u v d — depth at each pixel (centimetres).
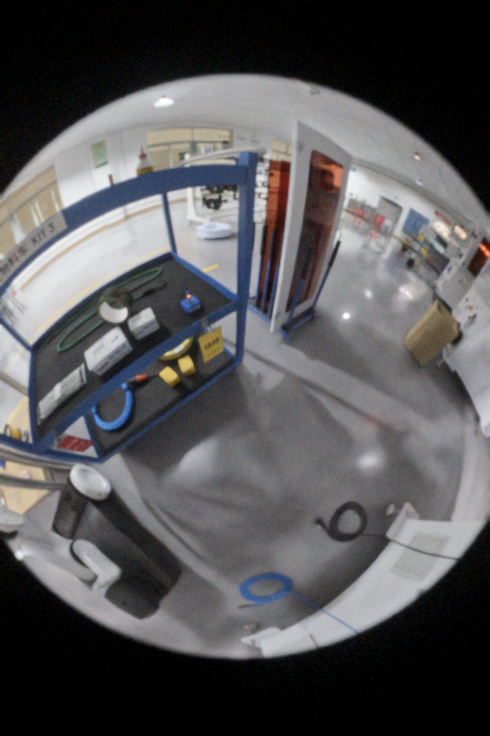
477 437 54.5
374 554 37.2
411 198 229.6
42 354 39.1
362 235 271.8
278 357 95.9
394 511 46.3
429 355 85.9
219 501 60.5
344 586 28.6
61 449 61.9
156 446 71.0
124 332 43.1
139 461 66.6
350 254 184.9
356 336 106.6
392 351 102.1
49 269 209.8
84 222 11.0
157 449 70.3
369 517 51.1
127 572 26.1
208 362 76.9
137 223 261.6
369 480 61.7
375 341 105.6
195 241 174.8
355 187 388.4
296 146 21.2
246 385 87.4
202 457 70.0
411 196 222.5
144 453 68.8
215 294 50.4
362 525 49.0
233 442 73.8
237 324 56.7
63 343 41.4
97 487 48.9
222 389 86.1
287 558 45.2
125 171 203.6
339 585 30.0
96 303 50.5
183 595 30.5
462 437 60.9
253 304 109.5
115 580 17.1
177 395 69.1
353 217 431.3
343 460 68.5
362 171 297.7
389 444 70.1
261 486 64.2
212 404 82.2
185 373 71.6
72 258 207.1
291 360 95.2
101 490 47.9
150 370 74.2
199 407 81.3
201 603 28.3
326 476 65.3
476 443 51.8
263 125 182.6
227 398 83.9
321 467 67.6
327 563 40.7
